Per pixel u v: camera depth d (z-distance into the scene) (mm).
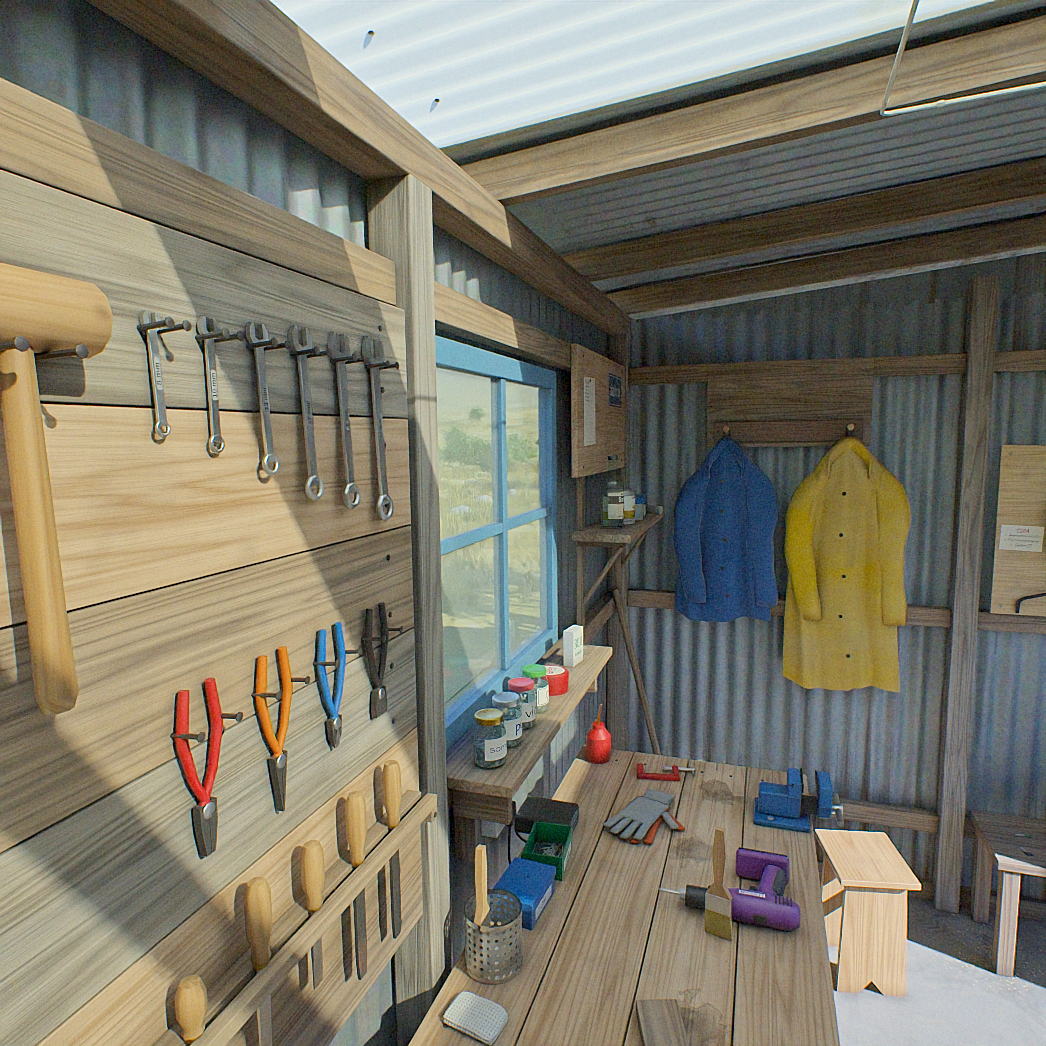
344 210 1078
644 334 2915
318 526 906
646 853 1631
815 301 2697
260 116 912
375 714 1032
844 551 2621
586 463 2285
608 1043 1122
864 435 2636
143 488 648
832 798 1696
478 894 1279
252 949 767
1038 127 1642
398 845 1023
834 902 2511
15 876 545
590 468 2340
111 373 613
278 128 928
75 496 584
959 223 2412
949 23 1172
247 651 786
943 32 1220
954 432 2590
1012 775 2674
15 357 493
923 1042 2129
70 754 586
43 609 509
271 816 833
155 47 762
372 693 1033
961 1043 2124
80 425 586
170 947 693
